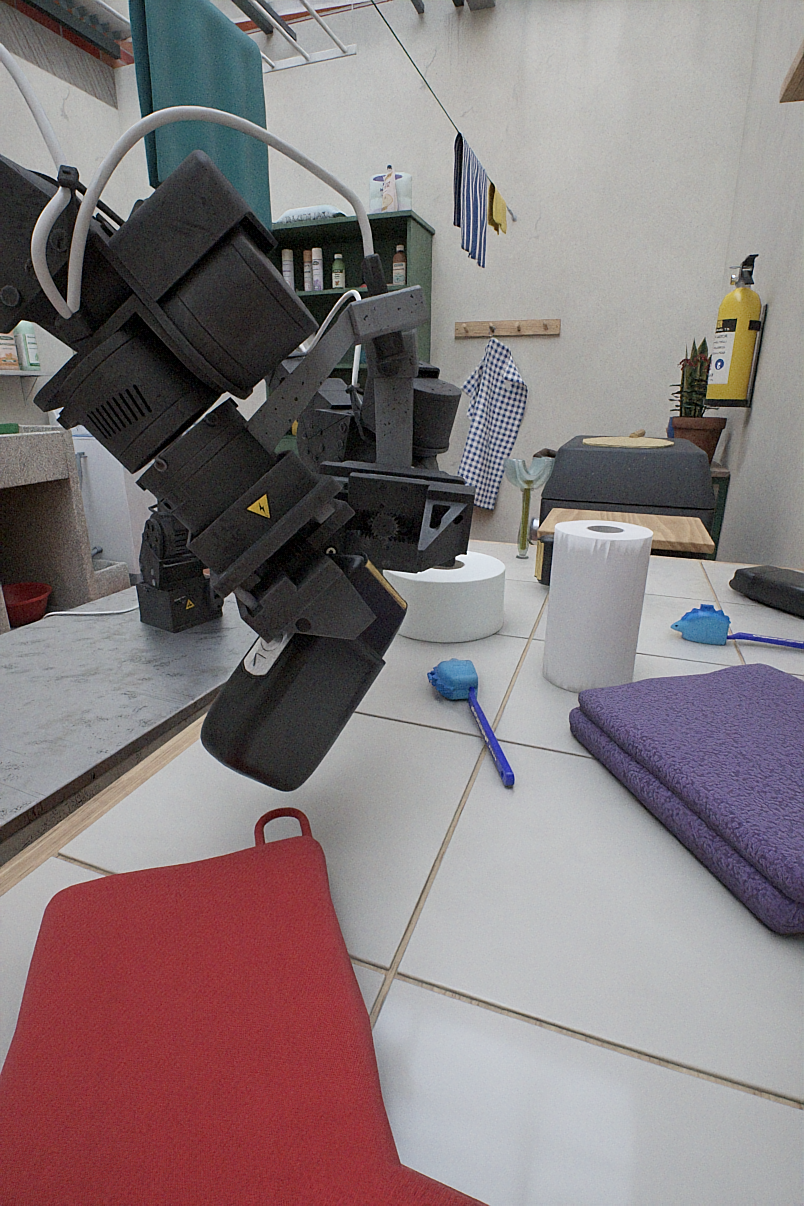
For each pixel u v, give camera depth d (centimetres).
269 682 28.3
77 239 21.5
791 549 114.3
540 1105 20.4
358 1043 19.6
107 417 24.6
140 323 24.6
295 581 26.7
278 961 22.3
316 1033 19.8
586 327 276.5
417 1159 18.9
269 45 286.0
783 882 26.0
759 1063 21.6
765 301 162.2
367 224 26.6
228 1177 15.9
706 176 243.3
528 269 277.5
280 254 302.7
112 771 60.5
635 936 27.1
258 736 28.2
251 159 210.4
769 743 34.9
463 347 298.5
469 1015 23.5
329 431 51.7
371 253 26.9
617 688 42.4
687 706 39.5
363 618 29.0
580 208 262.7
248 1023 20.1
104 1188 15.7
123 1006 20.6
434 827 34.1
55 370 308.6
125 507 303.6
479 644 59.4
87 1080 18.3
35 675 76.6
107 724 65.3
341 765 39.9
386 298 26.6
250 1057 19.0
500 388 297.9
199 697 71.6
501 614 62.8
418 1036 22.7
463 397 306.0
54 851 32.2
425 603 58.8
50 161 290.1
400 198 268.5
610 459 126.3
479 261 216.0
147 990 21.2
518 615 67.3
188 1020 20.1
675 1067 21.7
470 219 197.9
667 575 82.6
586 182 258.8
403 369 41.7
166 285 22.9
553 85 251.8
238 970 22.0
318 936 23.4
